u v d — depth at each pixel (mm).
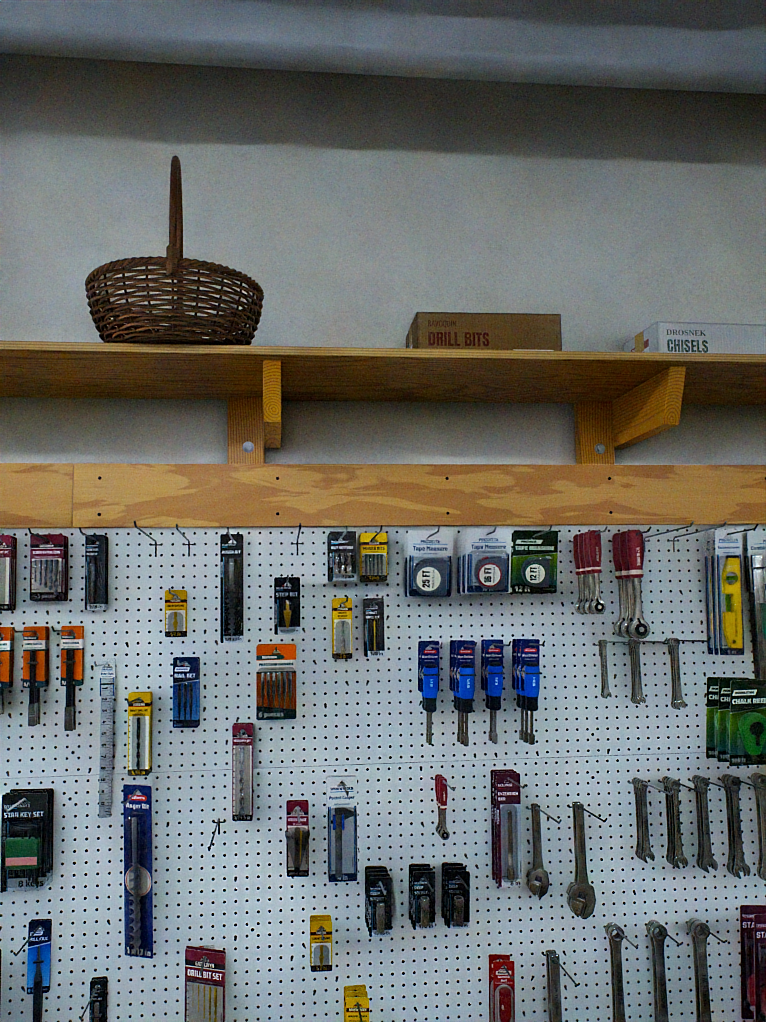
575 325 2278
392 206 2254
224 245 2193
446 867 1987
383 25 1838
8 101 2168
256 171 2222
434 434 2205
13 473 2011
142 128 2200
